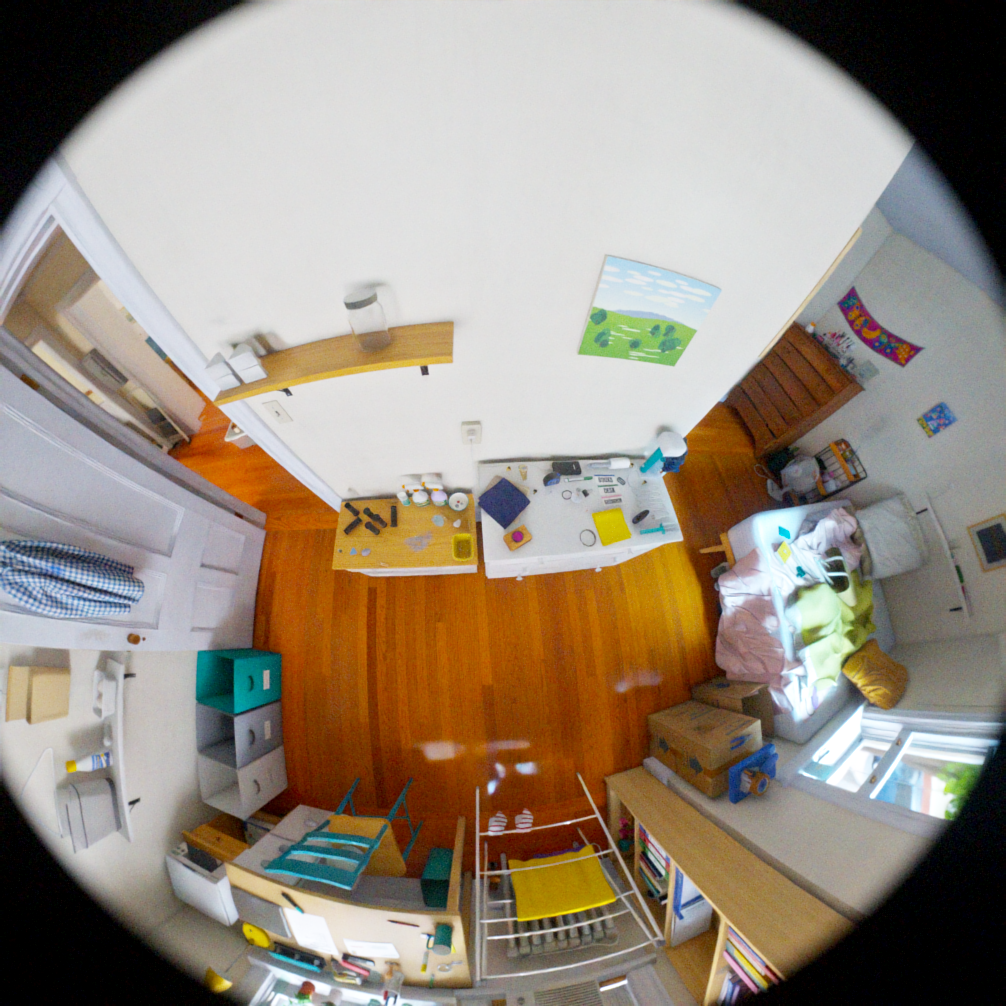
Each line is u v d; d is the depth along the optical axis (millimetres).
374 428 900
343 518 1333
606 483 1117
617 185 270
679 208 283
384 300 484
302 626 1499
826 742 505
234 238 257
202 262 265
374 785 1077
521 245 398
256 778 798
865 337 895
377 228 335
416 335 529
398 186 271
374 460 1090
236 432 1976
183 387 2095
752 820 409
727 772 666
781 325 464
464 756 1208
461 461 1165
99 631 420
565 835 941
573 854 615
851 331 1017
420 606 1613
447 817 1009
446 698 1369
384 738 1230
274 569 1656
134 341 1269
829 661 803
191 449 2171
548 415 917
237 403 631
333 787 1033
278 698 1235
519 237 382
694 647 1476
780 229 240
